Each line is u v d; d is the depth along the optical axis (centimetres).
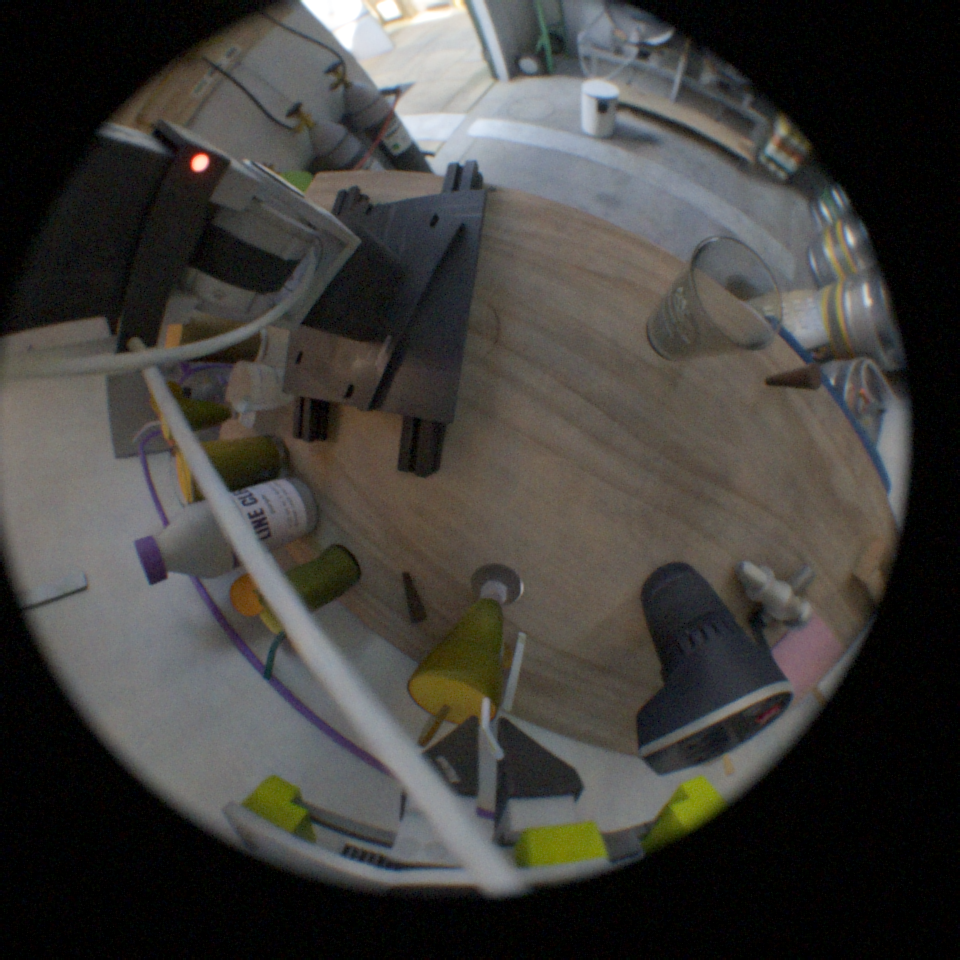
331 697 20.3
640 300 17.5
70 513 13.3
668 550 18.3
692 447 17.1
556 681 22.8
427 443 22.0
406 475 26.5
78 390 24.9
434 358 20.5
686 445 17.3
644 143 66.8
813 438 11.4
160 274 5.5
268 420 33.9
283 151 49.9
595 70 50.6
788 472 13.0
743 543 15.2
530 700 24.1
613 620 20.3
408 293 19.7
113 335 5.5
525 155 90.2
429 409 21.0
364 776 13.1
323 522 31.6
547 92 76.0
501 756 6.0
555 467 21.5
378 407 22.6
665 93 48.5
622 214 80.8
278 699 17.0
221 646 18.3
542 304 20.5
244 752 9.9
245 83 22.5
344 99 43.7
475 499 24.2
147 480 26.6
